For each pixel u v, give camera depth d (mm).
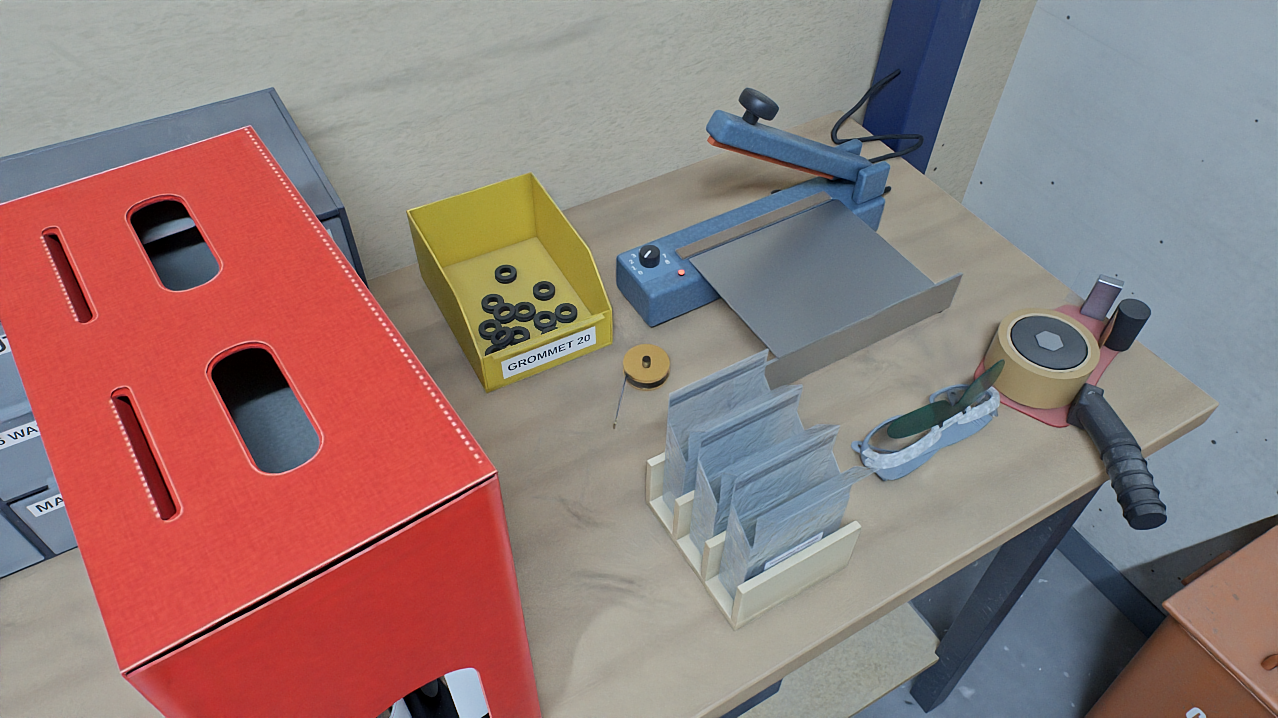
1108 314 1526
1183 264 1374
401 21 902
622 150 1173
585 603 794
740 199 1162
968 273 1076
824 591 805
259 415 585
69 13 754
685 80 1149
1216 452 1450
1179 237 1363
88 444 430
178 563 390
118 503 409
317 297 496
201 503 410
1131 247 1439
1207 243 1329
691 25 1095
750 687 752
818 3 1180
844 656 1513
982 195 1667
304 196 734
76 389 452
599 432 916
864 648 1522
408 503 410
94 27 770
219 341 474
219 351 469
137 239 527
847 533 764
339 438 434
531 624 781
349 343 474
